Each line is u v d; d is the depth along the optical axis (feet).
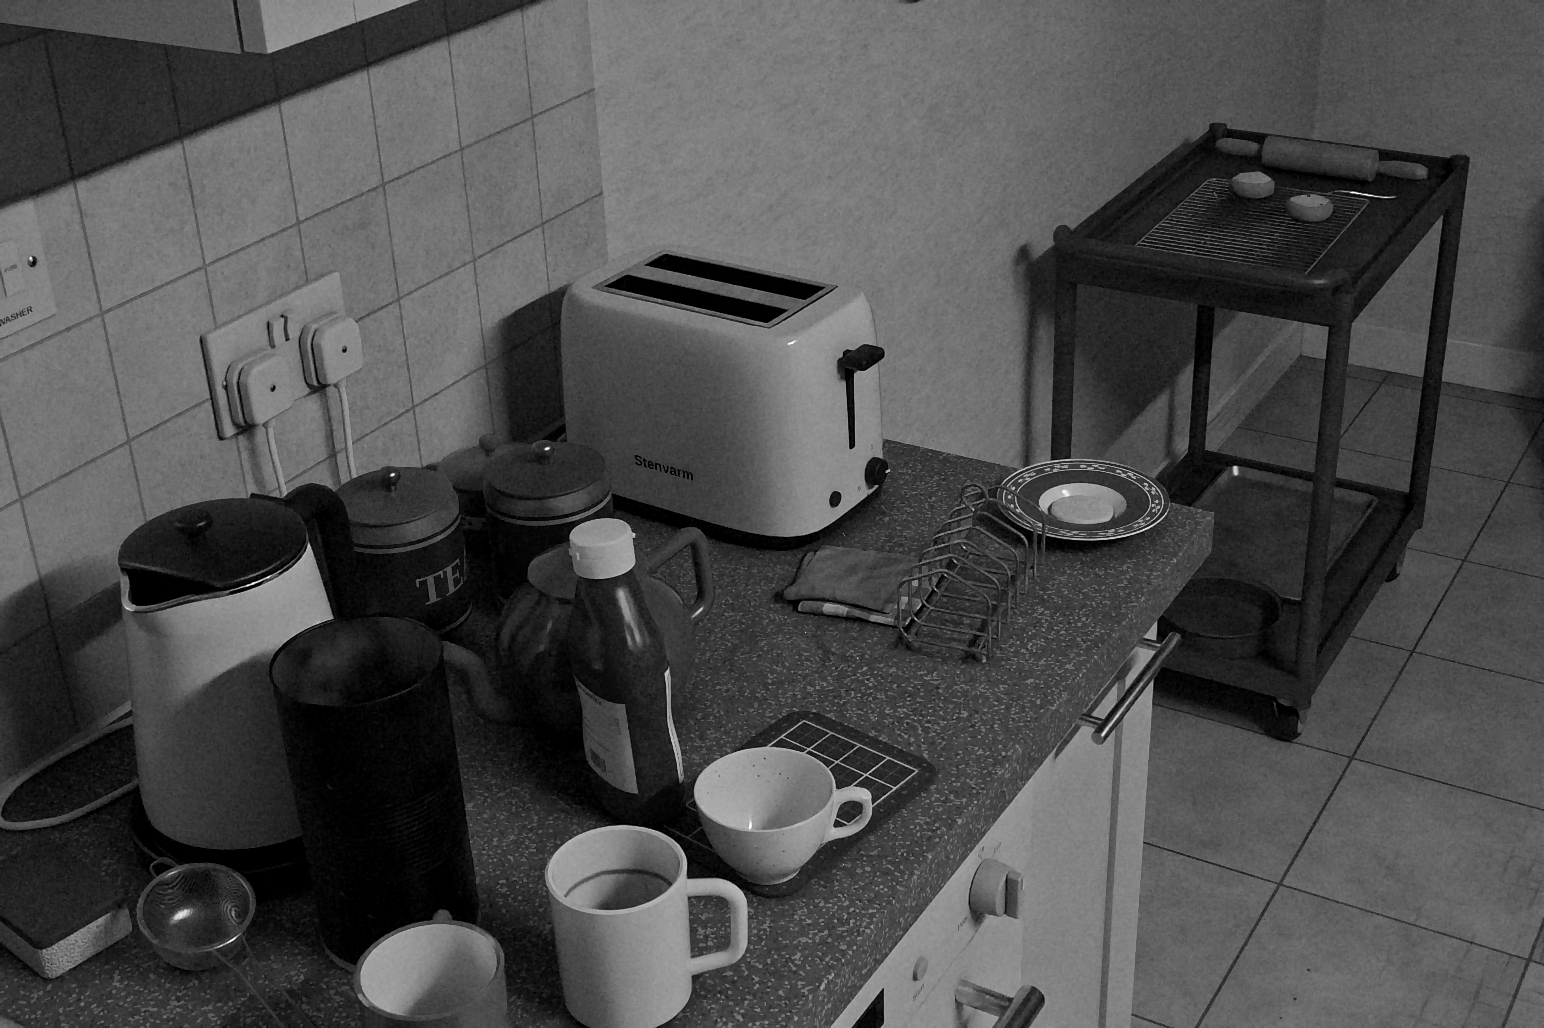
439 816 3.823
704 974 3.899
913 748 4.550
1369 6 12.385
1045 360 9.675
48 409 4.428
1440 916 8.416
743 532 5.392
